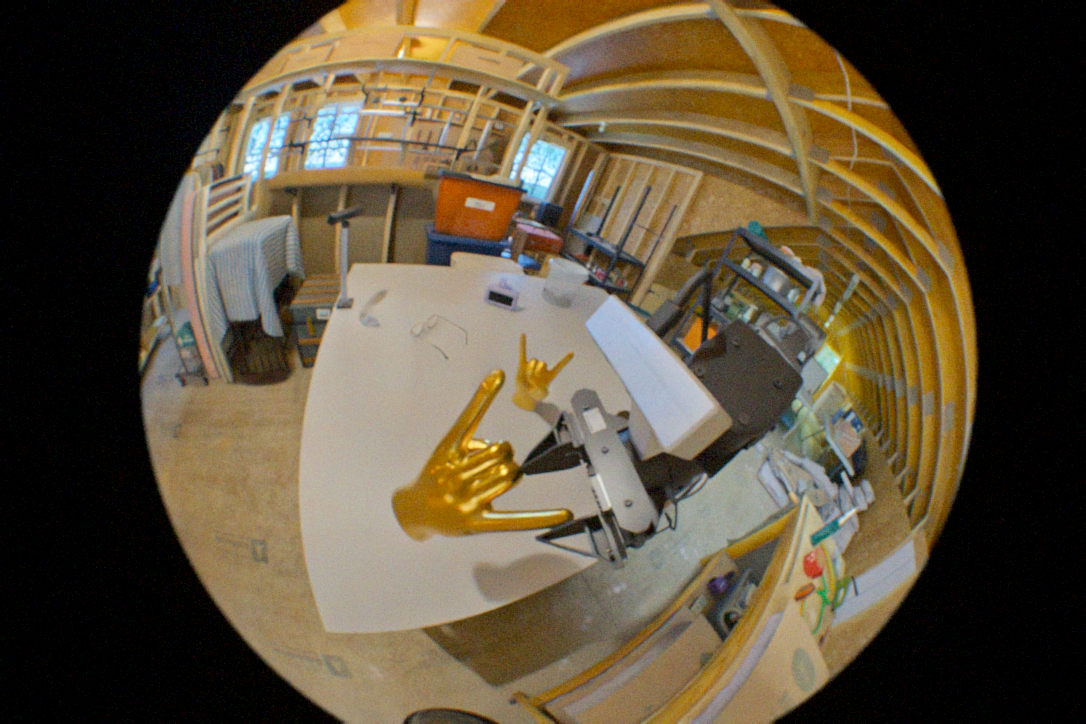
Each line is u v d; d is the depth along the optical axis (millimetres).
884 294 1083
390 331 672
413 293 870
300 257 1004
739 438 104
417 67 632
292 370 1099
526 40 840
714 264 4088
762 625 265
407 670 331
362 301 719
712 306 2197
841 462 2160
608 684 351
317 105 470
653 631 624
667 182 2773
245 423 666
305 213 1049
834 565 403
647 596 934
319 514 257
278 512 538
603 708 217
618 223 3691
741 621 352
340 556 227
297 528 558
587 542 428
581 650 643
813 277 1290
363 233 1478
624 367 111
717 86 651
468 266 1348
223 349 597
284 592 276
